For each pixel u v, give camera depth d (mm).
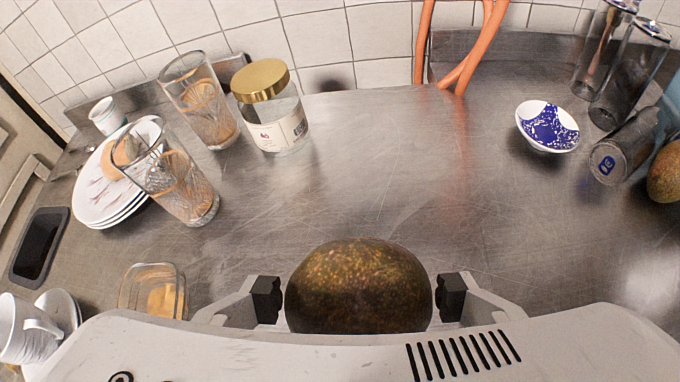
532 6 346
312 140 374
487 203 282
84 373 54
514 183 289
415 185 310
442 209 288
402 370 64
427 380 60
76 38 386
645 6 284
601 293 200
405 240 277
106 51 420
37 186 543
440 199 295
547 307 209
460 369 61
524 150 311
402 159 333
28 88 460
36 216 400
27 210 508
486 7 315
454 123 353
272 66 302
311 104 417
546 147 277
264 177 352
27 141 512
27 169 506
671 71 345
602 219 240
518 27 381
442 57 424
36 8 316
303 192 330
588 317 67
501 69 404
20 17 319
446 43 402
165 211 348
